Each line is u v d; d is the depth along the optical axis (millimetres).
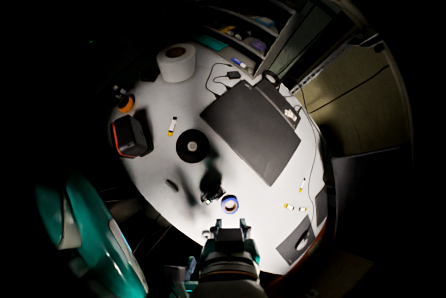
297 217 389
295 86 444
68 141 670
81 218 70
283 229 368
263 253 333
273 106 405
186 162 348
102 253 66
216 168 369
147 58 398
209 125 375
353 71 183
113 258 77
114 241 108
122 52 379
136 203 633
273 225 365
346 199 255
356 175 212
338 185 306
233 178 373
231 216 348
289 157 388
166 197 323
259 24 215
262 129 387
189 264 159
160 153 344
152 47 417
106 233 101
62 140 609
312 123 500
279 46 298
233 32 302
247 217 356
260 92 418
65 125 660
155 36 439
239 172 380
